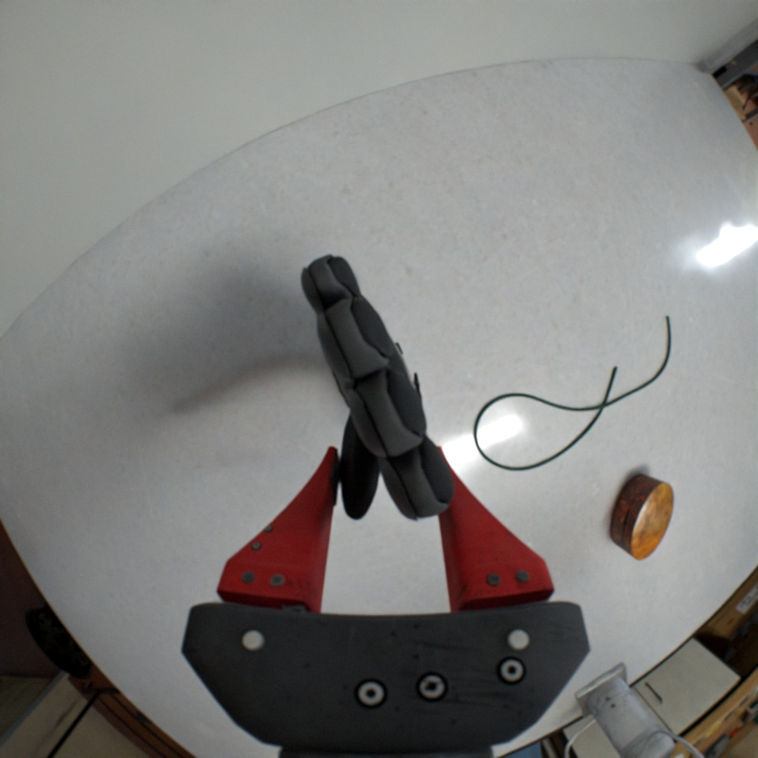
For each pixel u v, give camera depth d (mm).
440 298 378
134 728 1152
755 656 668
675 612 435
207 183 354
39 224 244
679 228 394
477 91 366
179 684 384
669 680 635
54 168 200
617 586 417
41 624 913
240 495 375
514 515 396
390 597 393
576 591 411
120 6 104
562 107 374
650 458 407
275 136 355
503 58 351
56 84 128
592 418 396
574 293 387
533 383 389
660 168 388
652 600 426
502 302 382
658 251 393
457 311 379
